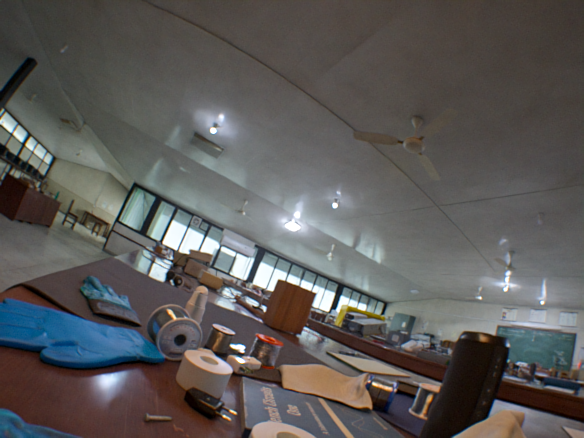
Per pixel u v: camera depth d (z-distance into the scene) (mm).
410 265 6901
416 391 495
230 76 2637
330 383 419
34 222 3831
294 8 1607
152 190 7515
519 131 1686
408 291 9806
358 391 378
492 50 1221
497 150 2044
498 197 2660
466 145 2228
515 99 1448
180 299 808
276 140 3640
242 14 1780
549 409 751
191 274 2211
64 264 3011
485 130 1923
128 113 4278
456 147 2329
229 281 6813
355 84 2184
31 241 2836
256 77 2542
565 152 1502
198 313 435
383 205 4261
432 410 233
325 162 3724
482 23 1087
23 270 1799
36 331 155
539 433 256
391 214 4452
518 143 1805
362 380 393
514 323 6256
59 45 2507
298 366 461
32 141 8460
